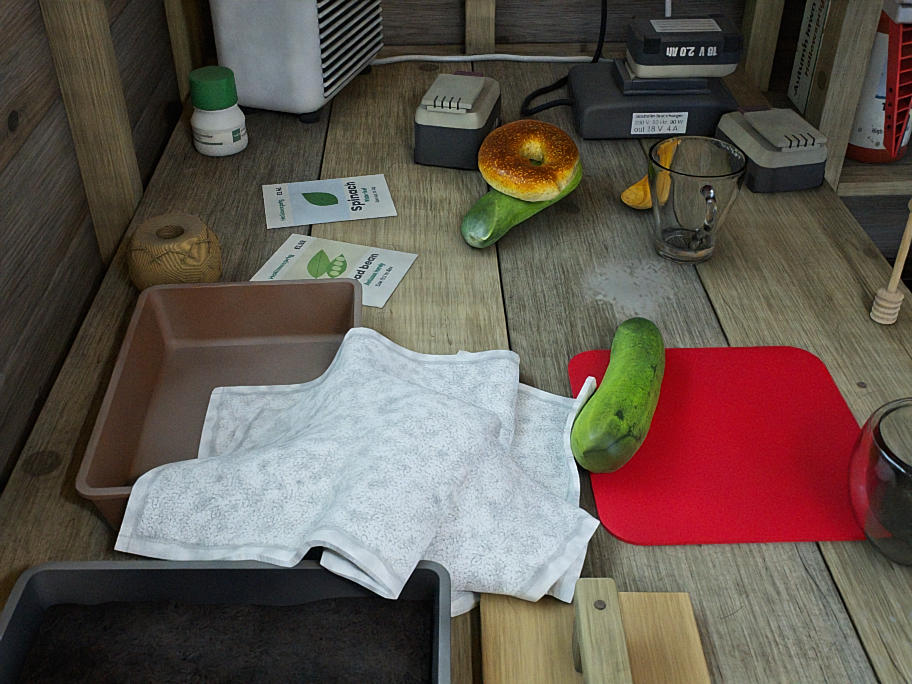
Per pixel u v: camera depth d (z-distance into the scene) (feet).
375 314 2.709
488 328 2.654
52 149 2.900
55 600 1.780
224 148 3.487
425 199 3.251
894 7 2.178
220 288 2.528
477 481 1.912
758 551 2.015
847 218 3.140
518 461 2.211
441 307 2.736
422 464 1.864
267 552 1.760
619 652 1.592
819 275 2.866
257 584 1.766
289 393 2.398
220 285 2.526
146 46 3.914
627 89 3.547
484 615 1.825
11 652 1.656
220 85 3.381
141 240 2.639
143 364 2.382
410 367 2.360
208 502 1.888
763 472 2.187
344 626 1.726
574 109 3.724
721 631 1.856
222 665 1.659
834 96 3.559
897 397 2.415
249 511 1.862
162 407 2.378
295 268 2.884
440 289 2.810
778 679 1.772
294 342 2.592
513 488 1.955
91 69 2.934
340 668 1.643
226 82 3.390
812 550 2.017
